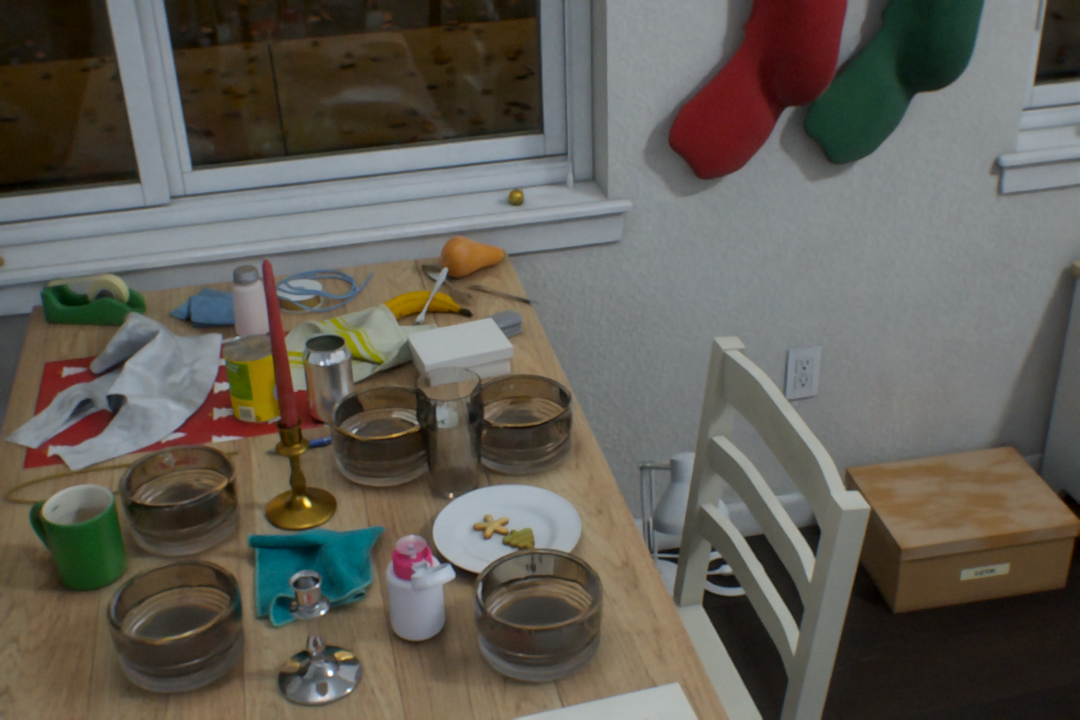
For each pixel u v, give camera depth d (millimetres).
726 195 2440
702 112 2299
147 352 1918
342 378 1827
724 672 1825
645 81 2299
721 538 1825
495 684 1401
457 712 1367
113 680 1425
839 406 2730
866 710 2378
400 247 2338
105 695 1405
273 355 1567
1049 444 2852
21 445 1837
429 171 2435
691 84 2320
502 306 2153
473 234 2356
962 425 2826
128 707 1389
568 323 2498
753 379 1691
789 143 2416
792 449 1597
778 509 1662
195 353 2032
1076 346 2703
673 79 2309
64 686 1419
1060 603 2610
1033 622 2565
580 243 2410
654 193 2406
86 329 2131
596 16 2298
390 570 1442
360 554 1559
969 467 2740
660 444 2679
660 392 2618
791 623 1641
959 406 2799
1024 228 2617
